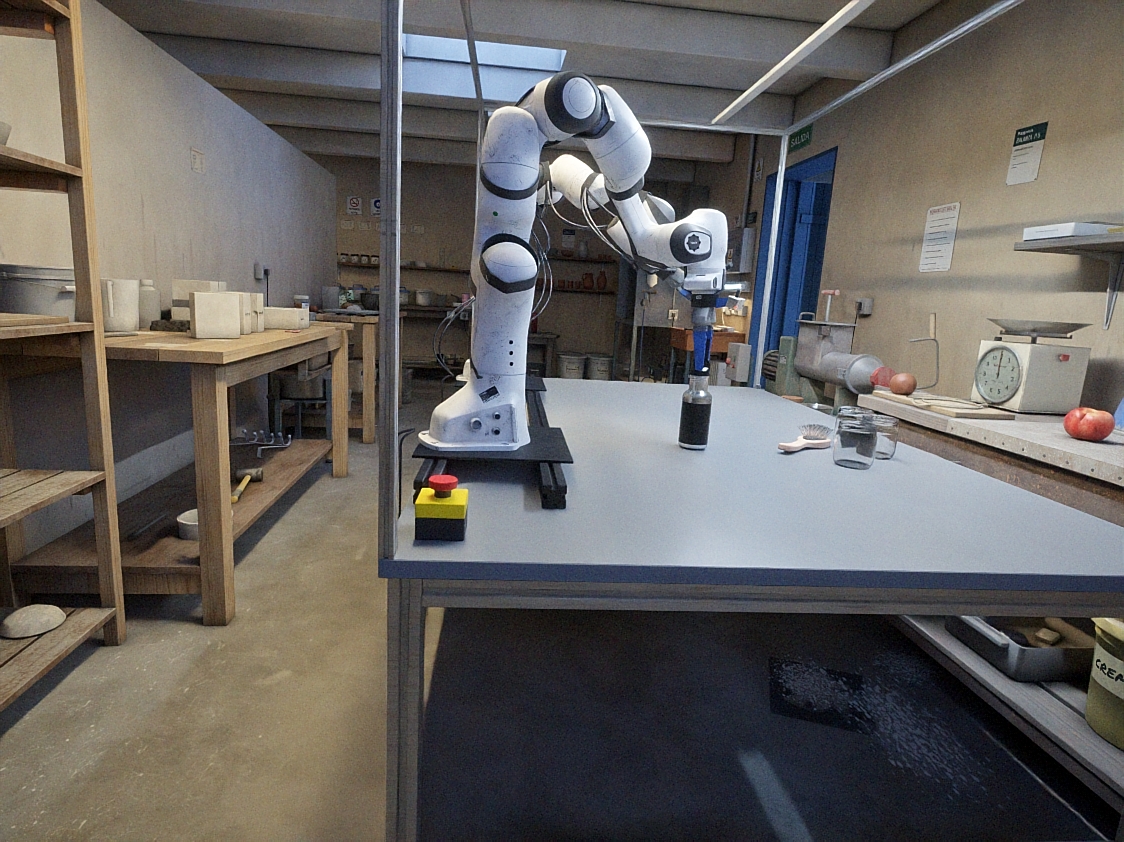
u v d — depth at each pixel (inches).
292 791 52.08
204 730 58.47
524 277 43.85
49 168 57.35
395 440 30.53
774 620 85.40
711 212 54.81
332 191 218.24
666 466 52.54
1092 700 56.80
